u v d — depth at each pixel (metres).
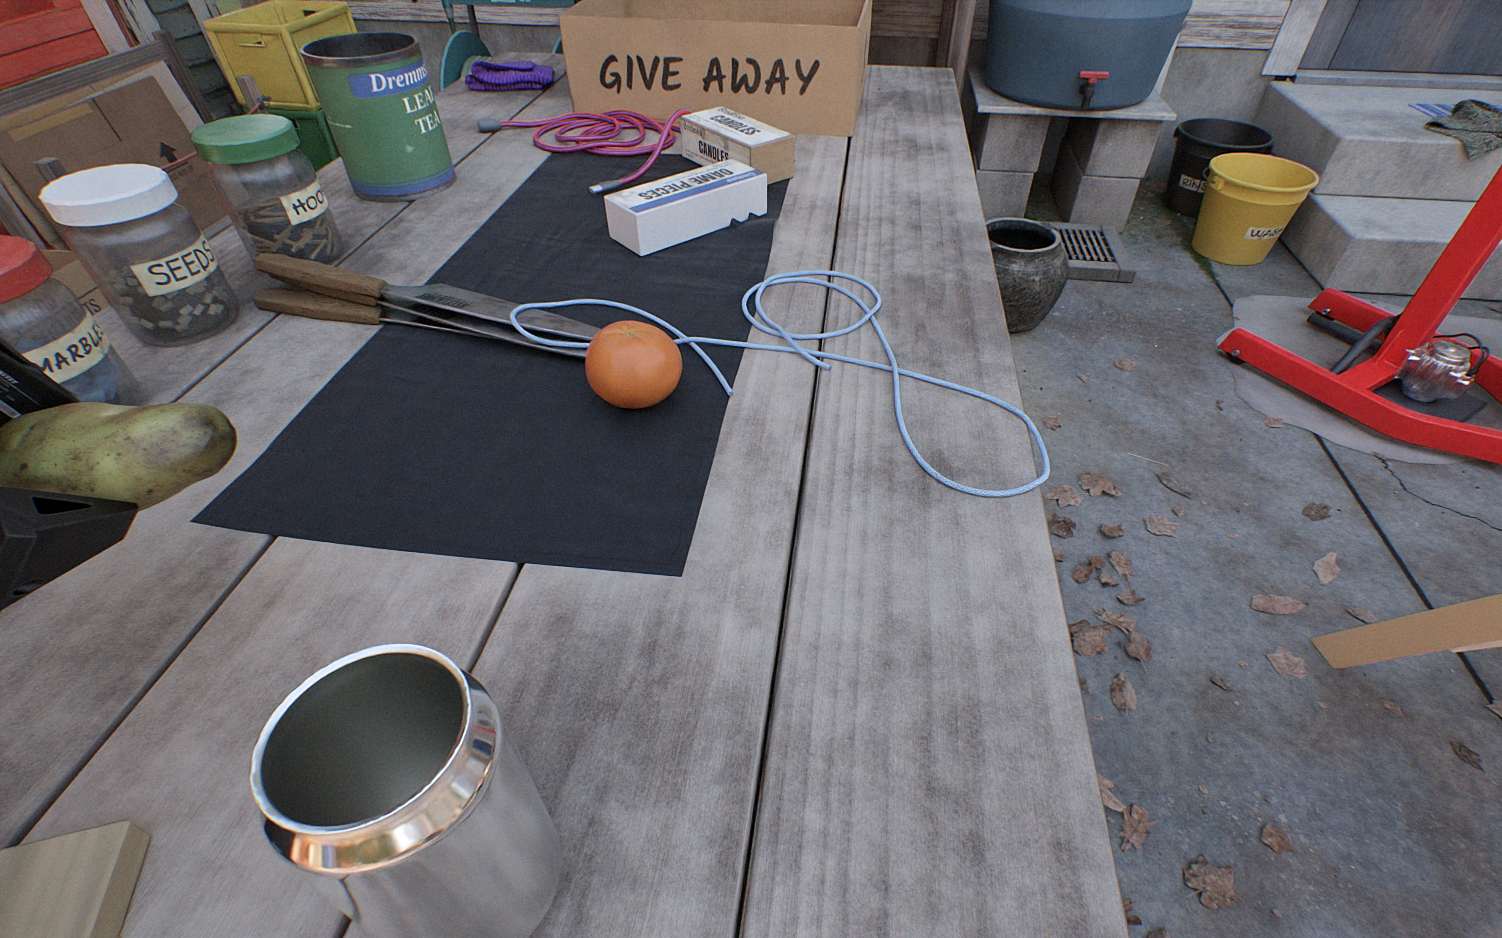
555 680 0.356
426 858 0.200
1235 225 2.300
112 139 2.168
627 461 0.471
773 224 0.709
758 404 0.516
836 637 0.374
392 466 0.468
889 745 0.332
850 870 0.293
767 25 0.852
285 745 0.222
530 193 0.787
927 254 0.685
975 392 0.521
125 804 0.312
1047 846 0.299
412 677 0.247
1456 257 1.636
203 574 0.404
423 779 0.284
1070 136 2.648
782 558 0.413
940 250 0.691
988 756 0.328
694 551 0.417
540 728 0.338
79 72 2.108
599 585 0.399
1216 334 2.079
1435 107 2.425
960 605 0.389
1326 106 2.446
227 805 0.312
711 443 0.484
